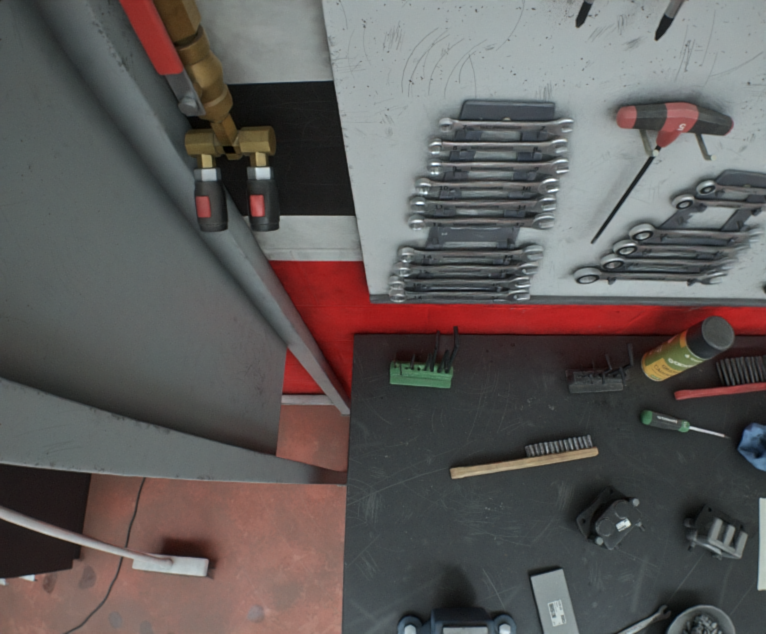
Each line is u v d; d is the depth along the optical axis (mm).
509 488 796
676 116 310
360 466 813
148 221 377
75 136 277
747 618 693
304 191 474
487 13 263
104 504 1575
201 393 488
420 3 258
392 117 348
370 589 737
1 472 1165
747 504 772
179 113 355
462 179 413
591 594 726
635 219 475
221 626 1428
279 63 323
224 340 553
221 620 1435
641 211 460
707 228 485
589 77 305
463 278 620
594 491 791
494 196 444
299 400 1505
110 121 314
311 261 623
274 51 313
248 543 1532
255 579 1487
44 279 256
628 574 736
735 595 712
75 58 262
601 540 697
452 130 347
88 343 300
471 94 325
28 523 812
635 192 430
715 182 395
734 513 767
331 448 1653
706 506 741
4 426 187
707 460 805
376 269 597
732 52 271
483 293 638
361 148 382
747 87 297
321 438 1667
